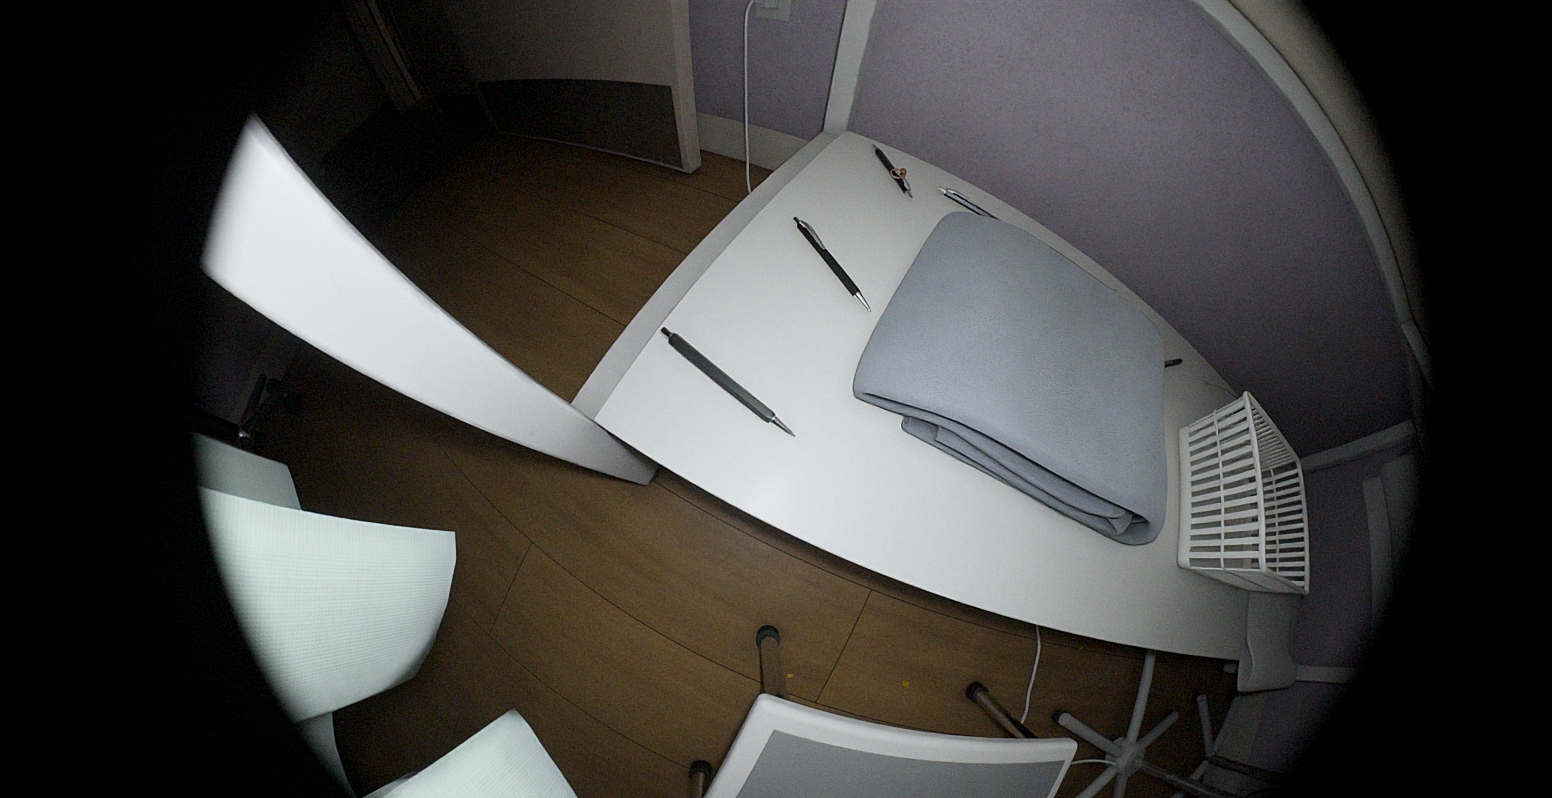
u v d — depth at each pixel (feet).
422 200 1.860
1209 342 1.537
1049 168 1.438
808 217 1.134
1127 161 1.136
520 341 1.508
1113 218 1.433
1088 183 1.370
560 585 1.105
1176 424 1.056
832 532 0.742
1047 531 0.800
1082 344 0.811
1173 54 0.586
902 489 0.803
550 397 0.582
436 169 2.063
